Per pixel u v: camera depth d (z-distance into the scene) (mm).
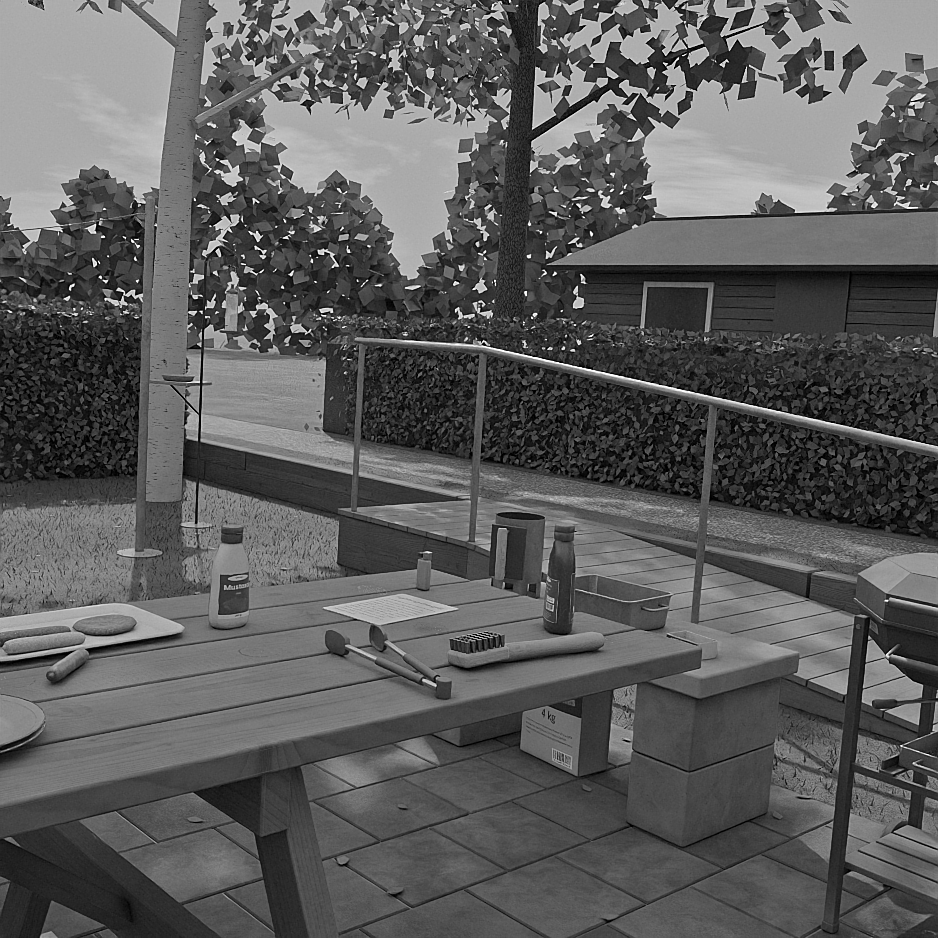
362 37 9194
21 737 1300
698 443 7647
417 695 1632
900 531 6566
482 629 2024
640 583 5092
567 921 2519
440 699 1620
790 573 5285
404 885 2637
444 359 9501
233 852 2746
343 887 2611
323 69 7846
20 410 8512
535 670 1793
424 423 9594
